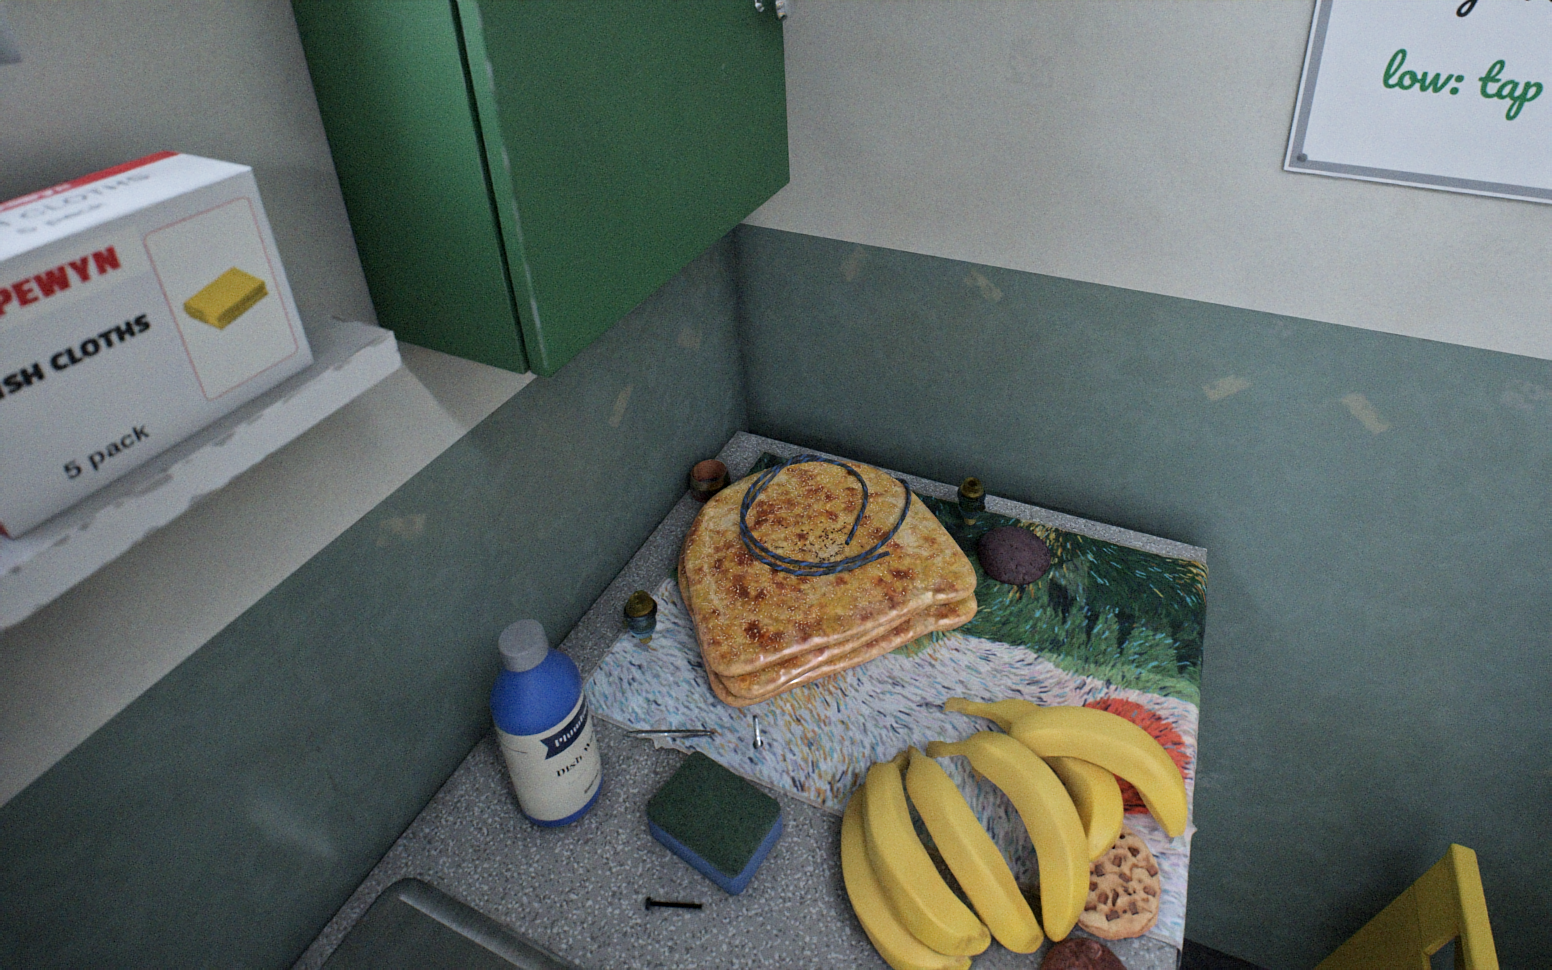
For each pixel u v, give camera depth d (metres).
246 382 0.421
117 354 0.365
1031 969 0.610
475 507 0.728
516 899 0.653
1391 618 0.954
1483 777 0.993
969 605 0.872
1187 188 0.850
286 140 0.525
